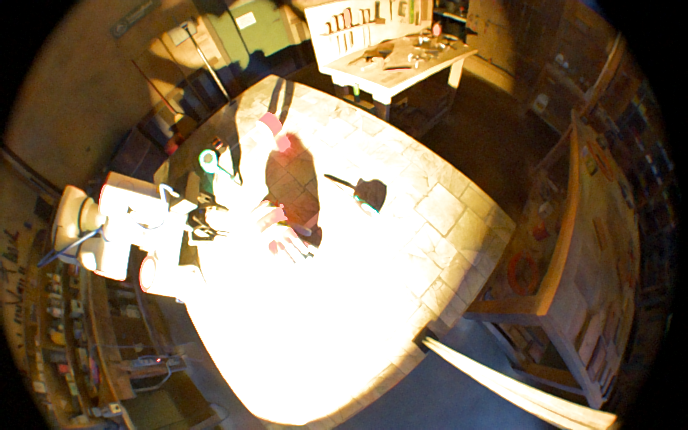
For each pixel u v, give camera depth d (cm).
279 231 55.2
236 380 49.7
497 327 99.3
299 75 241.2
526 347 74.9
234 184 77.8
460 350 100.4
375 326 51.3
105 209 18.6
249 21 142.2
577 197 39.8
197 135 101.9
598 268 28.3
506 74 146.5
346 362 48.7
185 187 27.9
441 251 55.4
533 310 43.8
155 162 155.3
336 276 58.1
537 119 155.9
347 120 80.6
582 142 46.5
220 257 66.6
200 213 38.1
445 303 50.0
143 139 134.8
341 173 70.5
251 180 76.7
